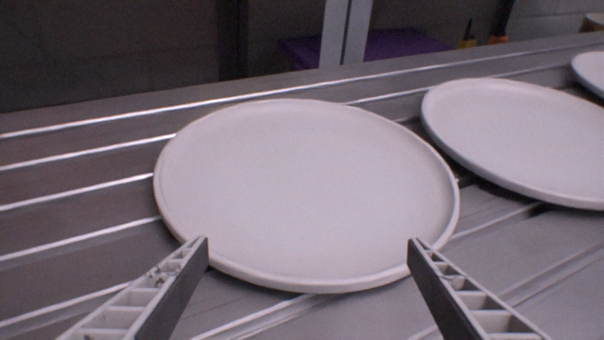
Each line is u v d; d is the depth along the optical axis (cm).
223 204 27.4
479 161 33.9
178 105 38.7
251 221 26.3
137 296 11.9
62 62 89.2
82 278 22.8
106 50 91.7
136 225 26.5
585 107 42.4
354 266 23.9
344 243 25.5
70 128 35.0
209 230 25.3
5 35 81.6
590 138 38.7
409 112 41.4
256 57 109.1
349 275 23.2
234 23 97.1
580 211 31.0
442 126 37.9
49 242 24.6
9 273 22.6
